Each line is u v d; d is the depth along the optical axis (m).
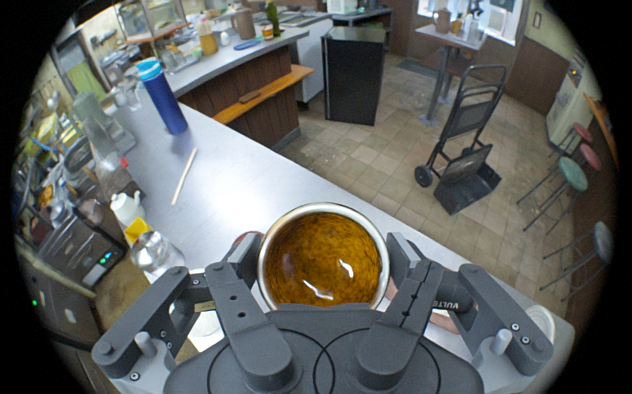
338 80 1.883
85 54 2.680
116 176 0.496
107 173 0.509
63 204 0.924
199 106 1.219
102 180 0.493
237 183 0.540
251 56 1.172
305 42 1.886
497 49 2.360
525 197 1.435
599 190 1.027
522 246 1.308
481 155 1.482
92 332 0.908
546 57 1.825
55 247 0.888
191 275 0.094
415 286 0.071
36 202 0.968
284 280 0.141
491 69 2.635
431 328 0.322
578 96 1.299
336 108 2.124
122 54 3.339
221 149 0.624
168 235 0.460
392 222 0.450
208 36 1.138
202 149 0.632
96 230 1.180
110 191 0.464
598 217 0.960
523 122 2.231
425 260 0.096
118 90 0.887
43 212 0.845
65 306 0.818
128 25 1.578
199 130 0.696
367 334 0.050
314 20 1.831
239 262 0.100
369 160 1.901
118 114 0.893
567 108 1.497
